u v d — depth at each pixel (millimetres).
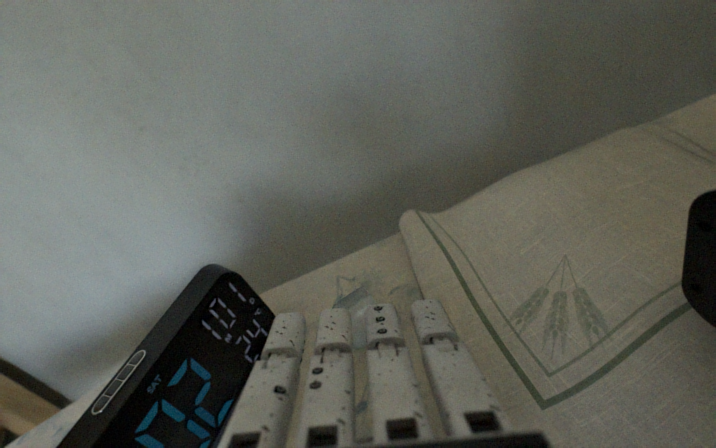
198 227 541
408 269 285
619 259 214
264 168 502
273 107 462
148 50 418
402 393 110
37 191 492
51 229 522
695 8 444
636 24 448
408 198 546
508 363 197
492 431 95
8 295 574
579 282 214
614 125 514
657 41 460
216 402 240
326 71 445
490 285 239
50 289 575
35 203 500
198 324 235
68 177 485
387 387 114
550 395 177
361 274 304
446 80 463
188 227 539
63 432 320
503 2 423
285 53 431
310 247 576
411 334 240
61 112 444
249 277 596
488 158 523
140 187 501
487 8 425
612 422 159
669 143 261
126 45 413
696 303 163
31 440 331
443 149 510
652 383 163
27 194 493
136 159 481
